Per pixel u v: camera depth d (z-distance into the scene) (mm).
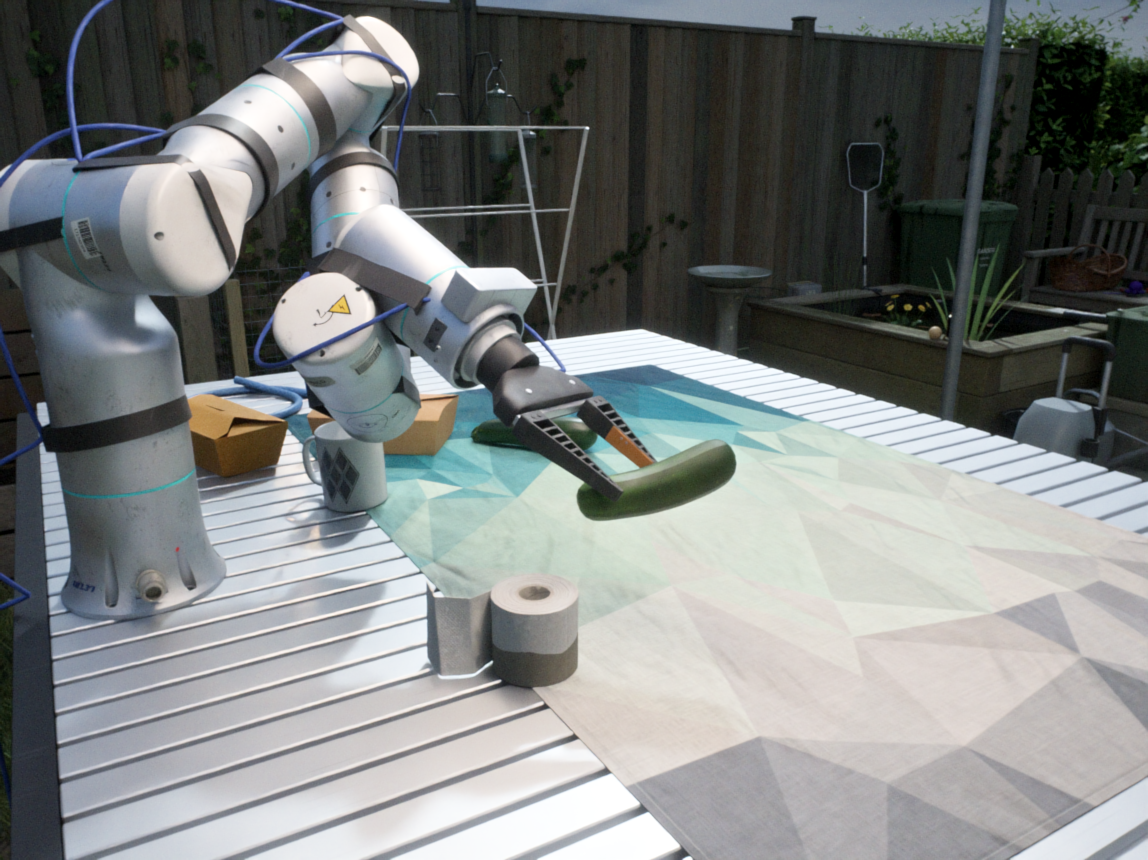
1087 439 2777
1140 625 853
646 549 1019
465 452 1341
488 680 775
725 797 633
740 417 1505
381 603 909
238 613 888
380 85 1045
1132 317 3551
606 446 1365
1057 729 703
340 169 1053
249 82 939
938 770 658
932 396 3640
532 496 1174
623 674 780
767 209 4876
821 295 4630
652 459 847
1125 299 4906
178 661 805
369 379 903
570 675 776
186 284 790
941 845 588
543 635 748
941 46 5218
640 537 1050
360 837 599
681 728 708
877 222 5336
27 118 3080
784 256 5018
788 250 5015
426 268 866
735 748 684
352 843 594
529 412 795
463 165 3918
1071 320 4098
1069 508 1129
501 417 800
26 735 708
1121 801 627
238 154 860
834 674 778
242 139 864
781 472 1254
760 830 602
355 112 1038
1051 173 5729
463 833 603
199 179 786
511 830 605
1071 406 2843
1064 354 2917
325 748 688
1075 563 979
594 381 1735
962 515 1107
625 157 4329
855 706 734
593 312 4461
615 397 1626
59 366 820
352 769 670
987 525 1078
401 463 1297
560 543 1036
